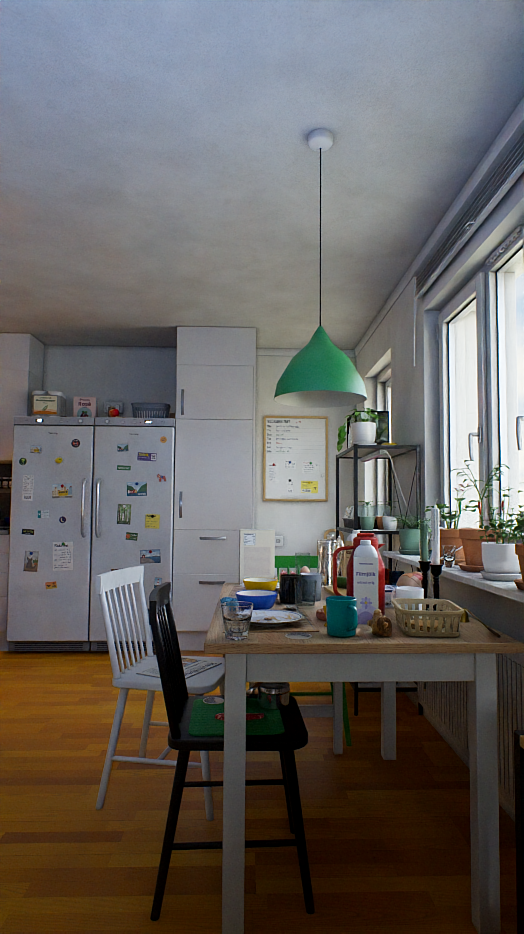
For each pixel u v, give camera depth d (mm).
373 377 4809
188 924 1516
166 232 2996
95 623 4321
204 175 2481
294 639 1497
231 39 1759
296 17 1679
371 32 1729
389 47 1785
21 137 2233
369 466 4760
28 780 2311
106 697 3334
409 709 3170
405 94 1987
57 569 4335
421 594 1769
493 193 2228
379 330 4268
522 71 1878
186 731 1641
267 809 2102
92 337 4853
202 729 1646
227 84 1947
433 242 2835
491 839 1489
